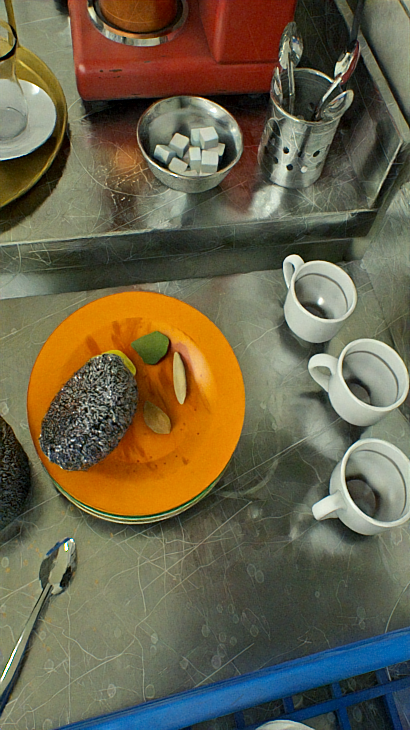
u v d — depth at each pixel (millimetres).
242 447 448
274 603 394
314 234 548
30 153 524
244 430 456
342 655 293
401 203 473
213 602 391
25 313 487
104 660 367
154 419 414
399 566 416
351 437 462
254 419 461
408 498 399
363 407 420
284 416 465
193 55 541
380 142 500
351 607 398
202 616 386
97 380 378
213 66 545
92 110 562
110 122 557
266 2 500
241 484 434
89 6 552
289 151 502
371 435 465
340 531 424
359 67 523
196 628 382
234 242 532
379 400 468
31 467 423
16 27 614
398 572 414
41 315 488
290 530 420
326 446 456
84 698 356
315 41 614
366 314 525
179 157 526
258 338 500
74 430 354
